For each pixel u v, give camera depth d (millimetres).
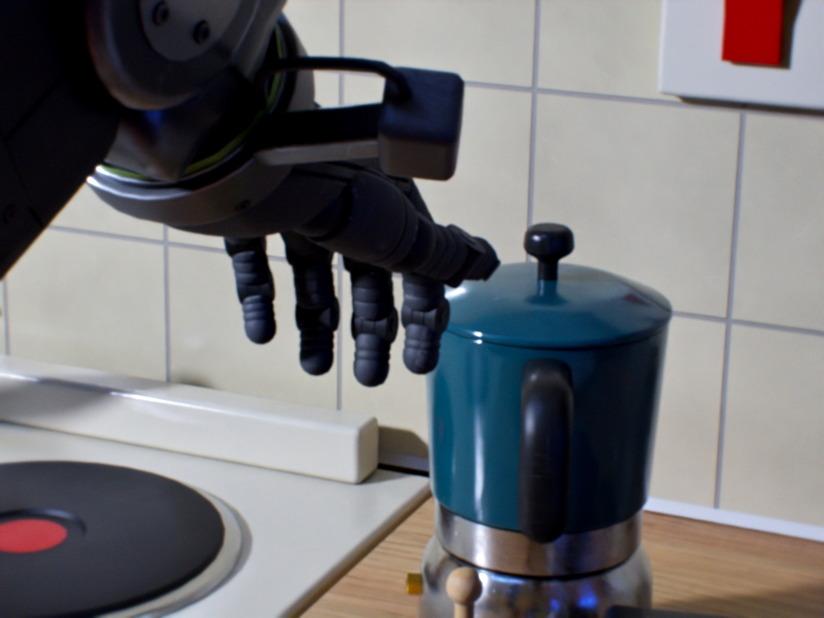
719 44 919
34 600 878
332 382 1060
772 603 911
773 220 945
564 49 961
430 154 461
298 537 964
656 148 957
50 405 1083
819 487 972
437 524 808
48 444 1071
